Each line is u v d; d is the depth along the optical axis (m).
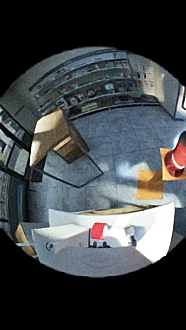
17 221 1.062
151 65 0.634
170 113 1.371
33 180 1.985
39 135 0.813
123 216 0.334
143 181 1.168
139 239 0.242
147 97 1.741
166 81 0.708
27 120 2.014
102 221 0.352
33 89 1.286
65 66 0.934
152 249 0.170
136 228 0.282
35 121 2.424
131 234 0.253
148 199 1.025
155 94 1.611
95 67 0.996
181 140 0.216
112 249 0.064
